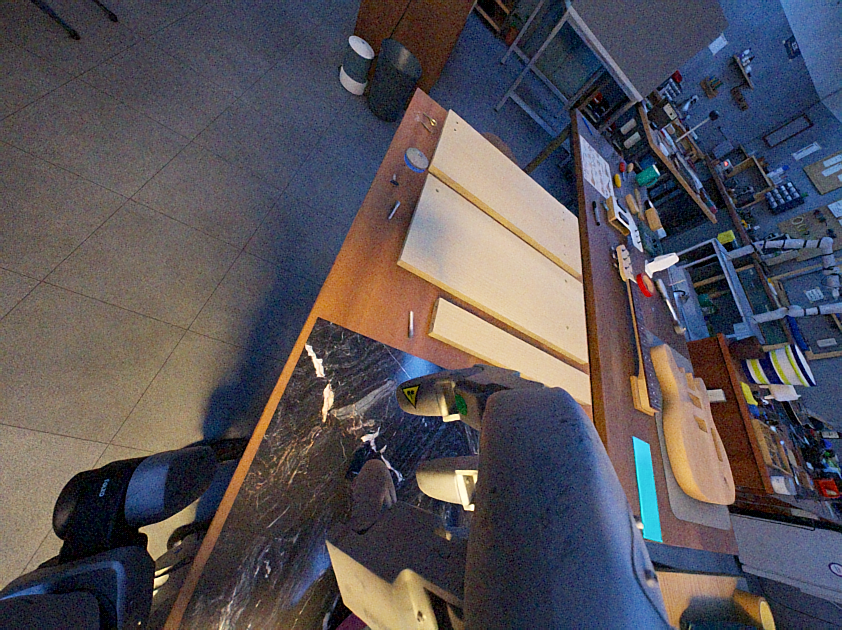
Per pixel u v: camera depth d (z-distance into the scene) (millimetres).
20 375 765
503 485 68
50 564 299
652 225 1440
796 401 2186
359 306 442
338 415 374
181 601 254
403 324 474
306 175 1447
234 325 1071
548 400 91
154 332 942
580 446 70
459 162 684
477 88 2810
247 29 1544
